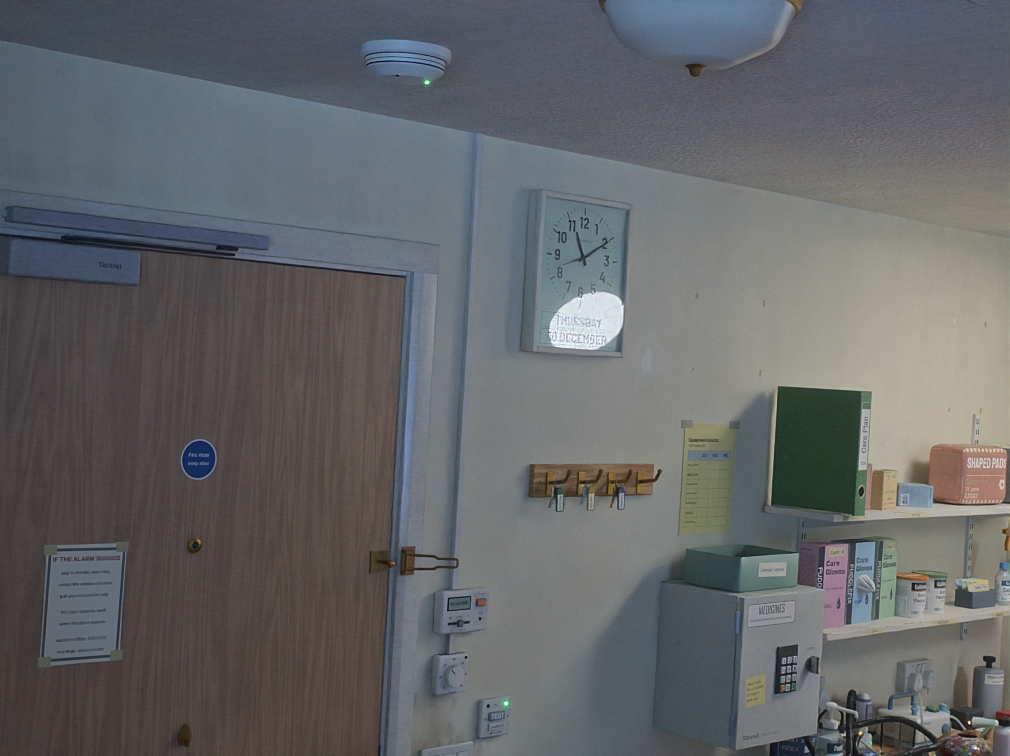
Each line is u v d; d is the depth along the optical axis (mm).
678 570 3678
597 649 3495
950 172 3341
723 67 1919
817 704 3655
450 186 3131
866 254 4158
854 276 4124
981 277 4573
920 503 4105
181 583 2740
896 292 4266
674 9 1803
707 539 3747
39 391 2538
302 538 2917
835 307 4070
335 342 2949
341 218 2946
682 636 3577
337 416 2961
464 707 3222
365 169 2980
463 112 2913
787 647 3554
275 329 2853
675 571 3670
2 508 2503
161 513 2706
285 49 2407
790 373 3948
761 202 3833
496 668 3280
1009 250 4678
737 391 3802
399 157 3036
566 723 3436
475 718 3245
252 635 2849
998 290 4644
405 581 3076
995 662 4733
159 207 2676
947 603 4371
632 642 3576
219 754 2811
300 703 2931
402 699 3084
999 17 1942
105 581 2635
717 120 2840
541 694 3377
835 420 3747
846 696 4187
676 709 3583
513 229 3257
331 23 2200
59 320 2557
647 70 2410
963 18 1958
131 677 2679
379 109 2934
